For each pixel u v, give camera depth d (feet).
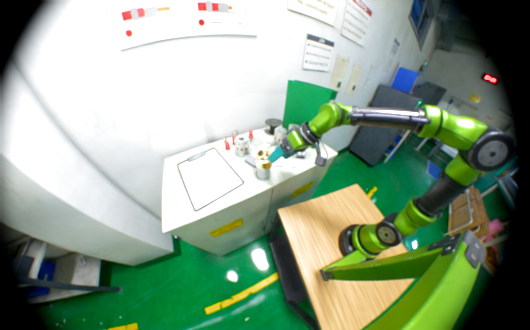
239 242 2.878
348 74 2.840
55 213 0.766
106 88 1.027
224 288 2.705
